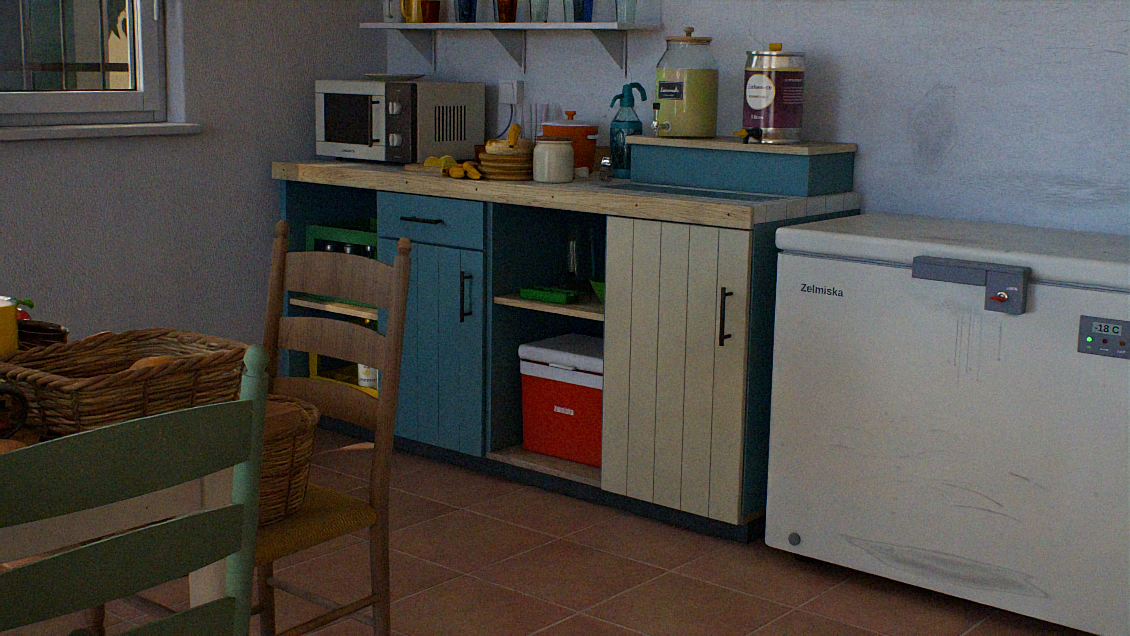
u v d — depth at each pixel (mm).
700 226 3626
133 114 4428
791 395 3483
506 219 4165
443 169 4187
